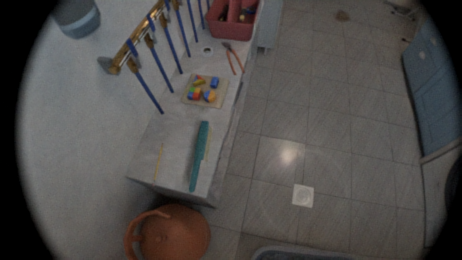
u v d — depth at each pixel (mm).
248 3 1169
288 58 1771
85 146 523
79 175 515
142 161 754
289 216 1179
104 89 555
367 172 1296
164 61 859
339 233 1128
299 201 1217
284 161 1336
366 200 1212
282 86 1625
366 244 1093
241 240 1120
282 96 1580
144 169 740
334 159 1340
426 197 1174
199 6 978
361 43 1889
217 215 1183
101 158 596
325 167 1316
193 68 970
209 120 836
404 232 1110
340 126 1456
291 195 1235
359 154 1356
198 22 1122
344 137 1415
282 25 1992
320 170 1307
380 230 1125
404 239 1090
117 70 520
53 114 406
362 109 1526
